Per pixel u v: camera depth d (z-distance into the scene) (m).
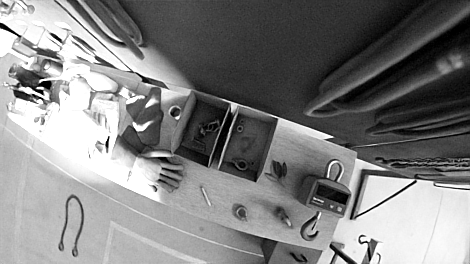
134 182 0.736
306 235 0.646
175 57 0.486
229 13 0.262
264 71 0.416
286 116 0.691
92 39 0.491
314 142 0.754
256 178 0.690
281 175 0.731
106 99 0.746
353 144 0.745
